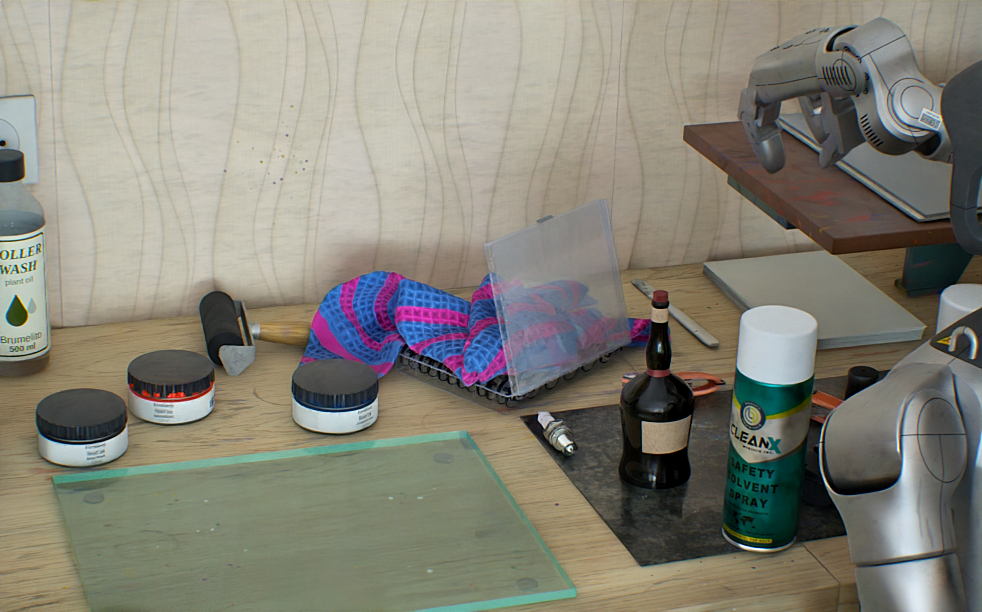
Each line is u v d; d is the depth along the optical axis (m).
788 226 1.870
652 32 2.194
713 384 2.008
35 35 1.982
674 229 2.291
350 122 2.121
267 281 2.155
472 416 1.950
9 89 1.993
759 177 1.912
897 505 1.370
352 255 2.176
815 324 1.683
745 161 1.950
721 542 1.749
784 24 2.242
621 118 2.220
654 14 2.187
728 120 2.263
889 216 1.834
